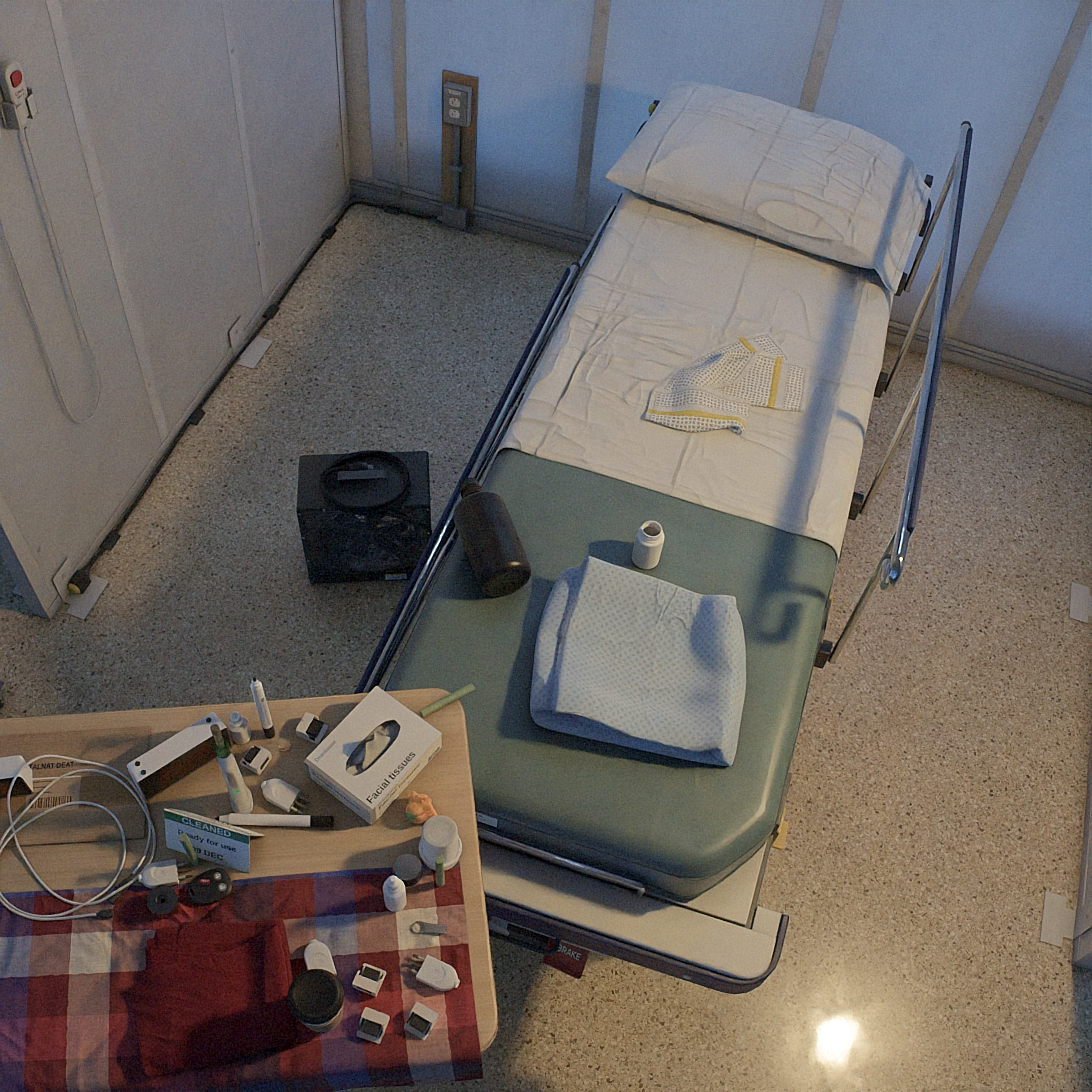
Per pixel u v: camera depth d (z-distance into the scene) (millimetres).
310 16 3004
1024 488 3178
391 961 1432
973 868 2501
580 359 2282
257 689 1487
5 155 2017
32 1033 1332
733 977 1733
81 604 2714
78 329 2444
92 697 2576
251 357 3230
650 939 1749
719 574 2006
